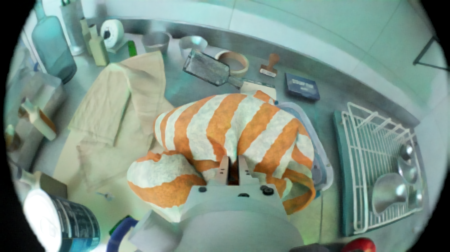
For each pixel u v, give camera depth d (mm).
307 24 375
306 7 337
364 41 356
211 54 447
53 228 89
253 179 141
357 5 282
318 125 390
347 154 359
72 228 116
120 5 374
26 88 222
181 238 56
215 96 260
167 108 321
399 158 315
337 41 388
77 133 258
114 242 58
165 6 386
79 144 240
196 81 385
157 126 264
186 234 57
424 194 322
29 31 373
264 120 225
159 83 357
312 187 185
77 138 253
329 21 349
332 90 481
